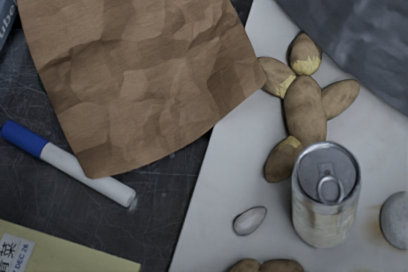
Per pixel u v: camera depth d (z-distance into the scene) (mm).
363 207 981
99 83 1062
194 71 1061
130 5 1099
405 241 955
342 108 1003
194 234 981
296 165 866
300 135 986
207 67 1055
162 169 1028
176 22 1087
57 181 1030
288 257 967
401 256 960
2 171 1039
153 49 1076
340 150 871
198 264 970
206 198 995
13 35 1099
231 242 976
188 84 1056
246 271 936
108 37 1081
